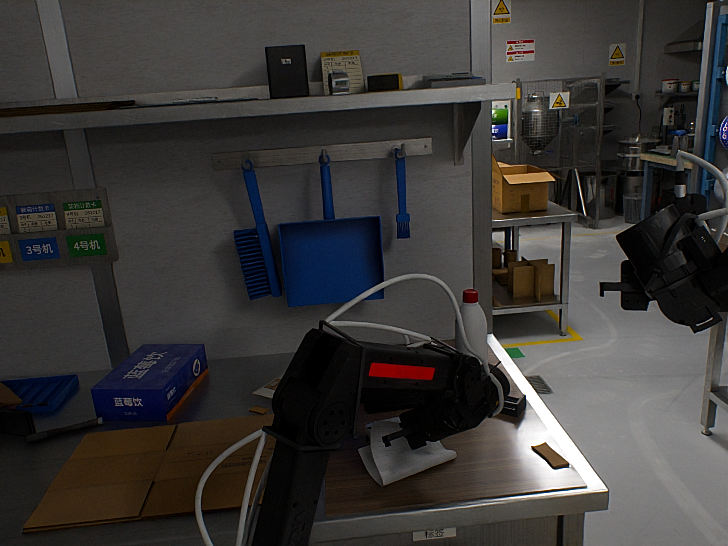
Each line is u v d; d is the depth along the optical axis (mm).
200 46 1310
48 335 1467
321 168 1329
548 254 5097
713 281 549
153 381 1248
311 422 658
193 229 1423
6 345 1465
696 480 2173
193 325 1491
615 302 3923
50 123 1104
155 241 1423
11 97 1307
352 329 1529
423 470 1009
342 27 1323
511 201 3330
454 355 823
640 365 3056
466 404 849
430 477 998
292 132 1378
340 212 1441
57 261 1388
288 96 1221
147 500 987
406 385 769
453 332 1555
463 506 930
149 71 1315
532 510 943
